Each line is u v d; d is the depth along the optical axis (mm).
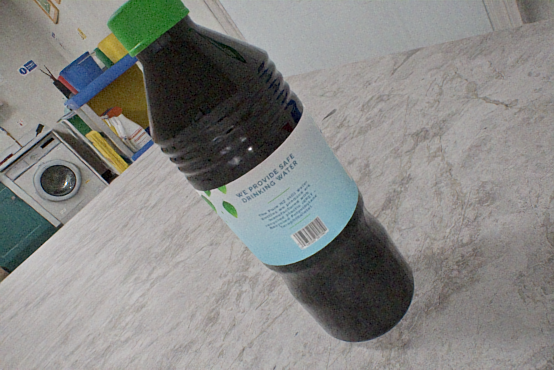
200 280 371
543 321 174
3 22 4216
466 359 181
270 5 1292
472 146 286
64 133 4617
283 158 158
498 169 255
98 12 2539
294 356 241
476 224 233
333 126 449
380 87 452
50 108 4518
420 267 234
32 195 4046
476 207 243
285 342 253
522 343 172
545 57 312
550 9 734
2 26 4215
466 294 204
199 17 1677
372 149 364
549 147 243
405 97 400
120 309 424
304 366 231
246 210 166
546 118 263
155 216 579
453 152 293
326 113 488
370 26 1064
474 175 263
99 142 1974
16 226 3973
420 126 345
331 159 177
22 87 4361
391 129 370
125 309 417
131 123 2022
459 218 244
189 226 479
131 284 454
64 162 4123
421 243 247
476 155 276
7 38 4248
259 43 1504
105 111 2159
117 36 151
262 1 1306
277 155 156
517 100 294
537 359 165
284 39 1376
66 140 4635
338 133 429
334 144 415
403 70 449
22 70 4343
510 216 223
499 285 197
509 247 210
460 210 248
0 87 4261
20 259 4076
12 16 4250
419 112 363
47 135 4132
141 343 351
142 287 432
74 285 564
